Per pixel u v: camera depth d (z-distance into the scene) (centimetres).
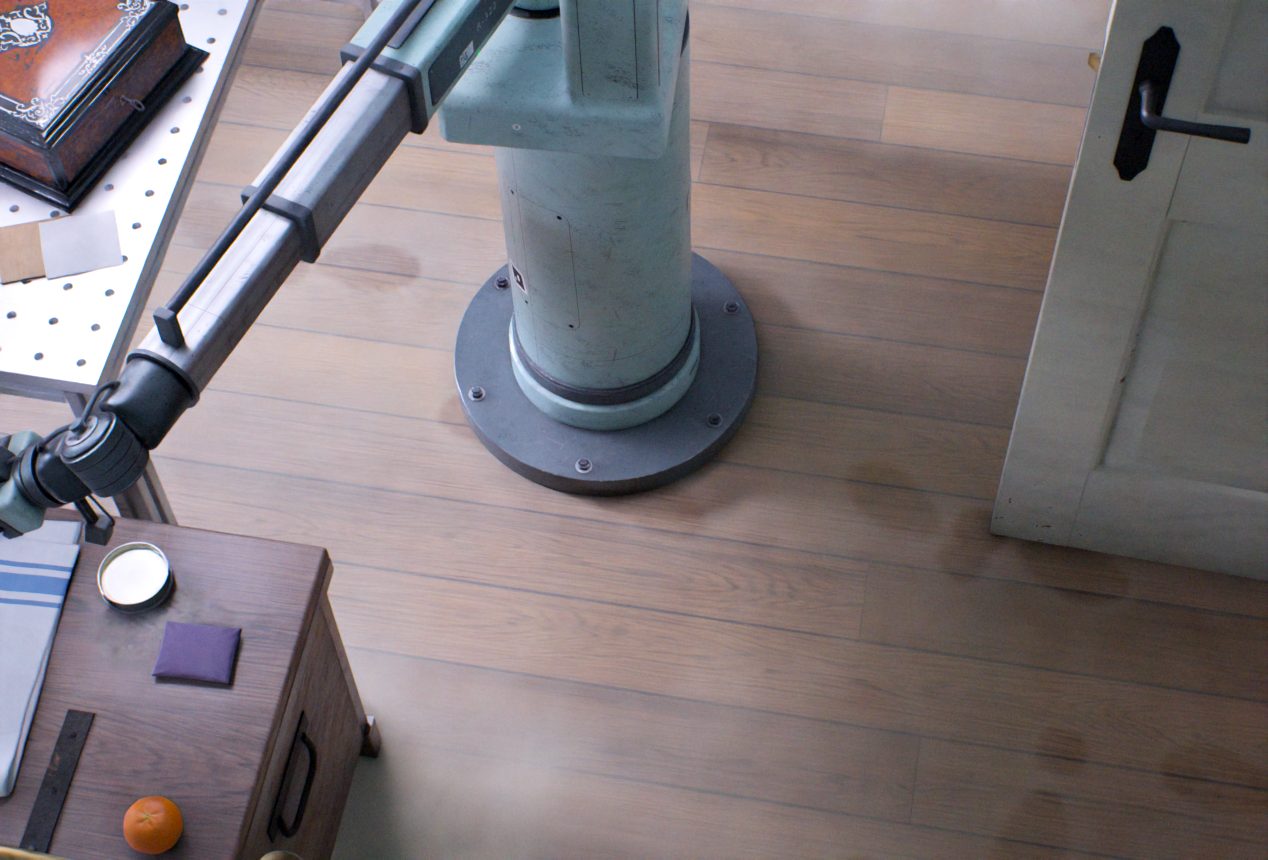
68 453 202.8
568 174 272.5
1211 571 311.5
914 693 301.9
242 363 335.7
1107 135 237.1
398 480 323.2
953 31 370.8
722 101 363.2
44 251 255.4
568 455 319.4
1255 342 263.2
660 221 286.4
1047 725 298.8
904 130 358.8
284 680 243.7
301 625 247.5
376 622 310.1
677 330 312.6
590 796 294.5
